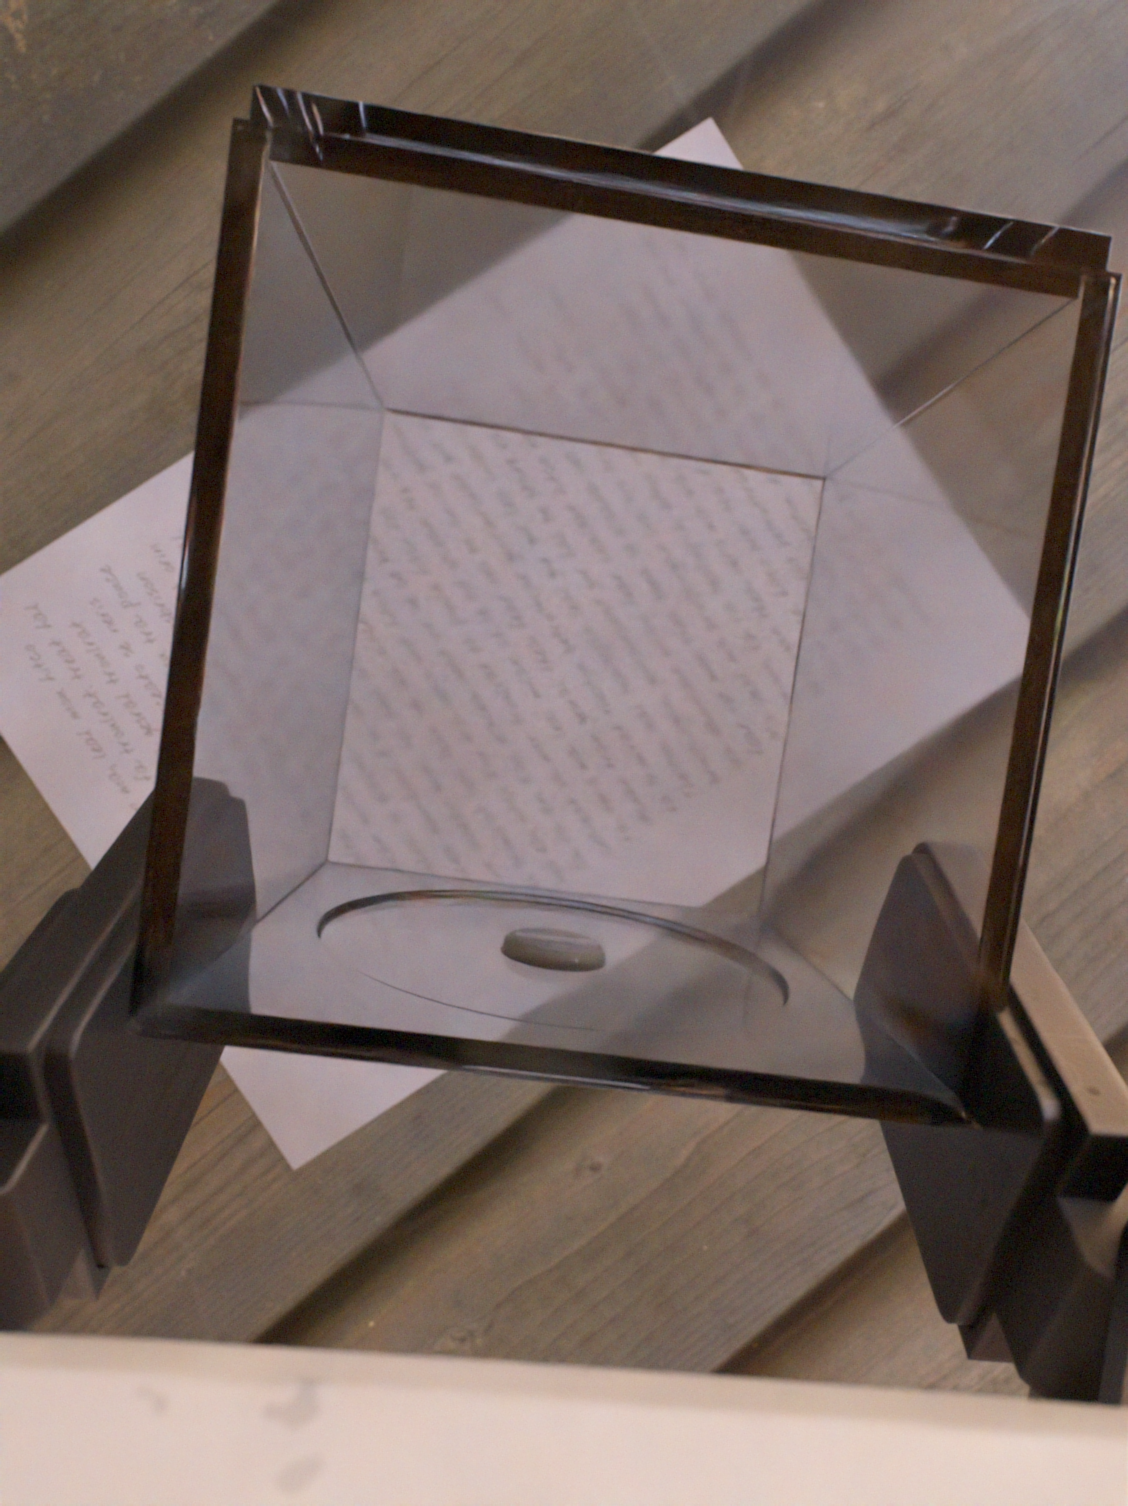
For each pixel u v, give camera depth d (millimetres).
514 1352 311
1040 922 312
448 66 300
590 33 301
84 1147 77
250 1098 307
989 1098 84
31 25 297
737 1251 312
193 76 298
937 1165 93
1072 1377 75
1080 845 312
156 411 301
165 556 302
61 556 301
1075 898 312
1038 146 305
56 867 303
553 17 301
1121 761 311
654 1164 311
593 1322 312
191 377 301
